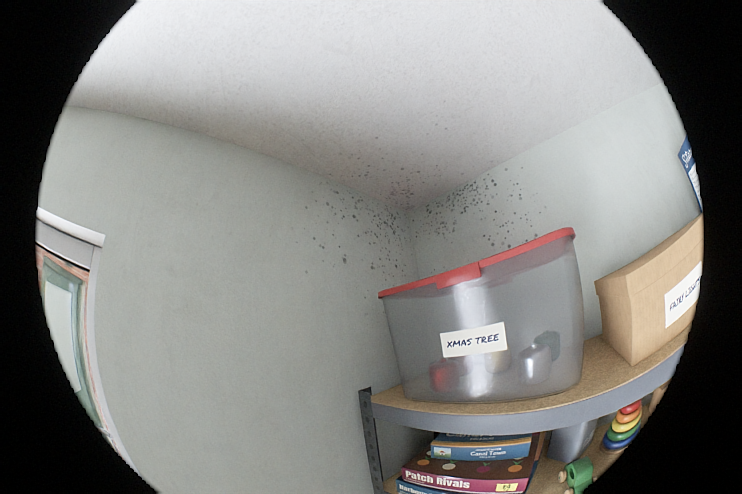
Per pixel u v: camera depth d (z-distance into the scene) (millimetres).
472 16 166
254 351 281
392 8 172
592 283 288
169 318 201
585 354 194
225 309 276
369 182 586
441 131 425
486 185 558
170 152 262
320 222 481
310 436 260
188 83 205
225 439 163
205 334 235
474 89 313
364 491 229
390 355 474
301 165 489
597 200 298
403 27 205
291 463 203
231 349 255
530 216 447
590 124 294
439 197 678
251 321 300
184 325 215
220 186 335
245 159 391
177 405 142
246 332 286
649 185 152
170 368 167
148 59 105
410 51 248
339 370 370
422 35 217
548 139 411
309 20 180
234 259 317
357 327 443
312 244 445
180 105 237
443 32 207
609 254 261
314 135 410
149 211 217
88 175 103
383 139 443
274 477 163
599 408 65
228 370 236
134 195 196
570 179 362
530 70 238
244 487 111
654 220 144
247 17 142
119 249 160
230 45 178
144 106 186
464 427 191
